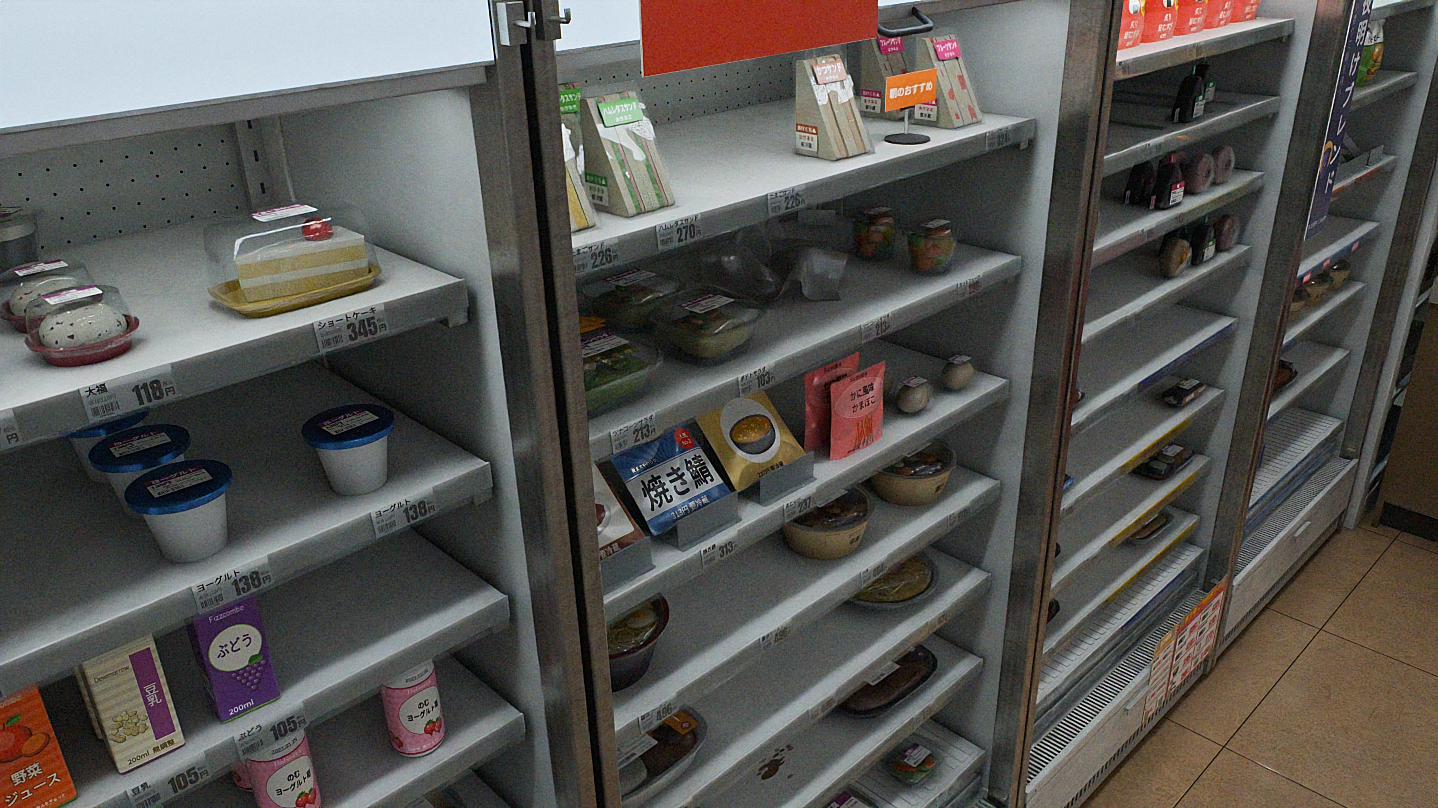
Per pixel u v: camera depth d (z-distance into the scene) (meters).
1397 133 2.805
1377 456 3.305
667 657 1.371
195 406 1.142
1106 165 1.696
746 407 1.412
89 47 0.618
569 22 0.797
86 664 0.818
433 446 1.044
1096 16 1.403
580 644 1.071
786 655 1.649
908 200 1.718
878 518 1.660
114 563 0.872
